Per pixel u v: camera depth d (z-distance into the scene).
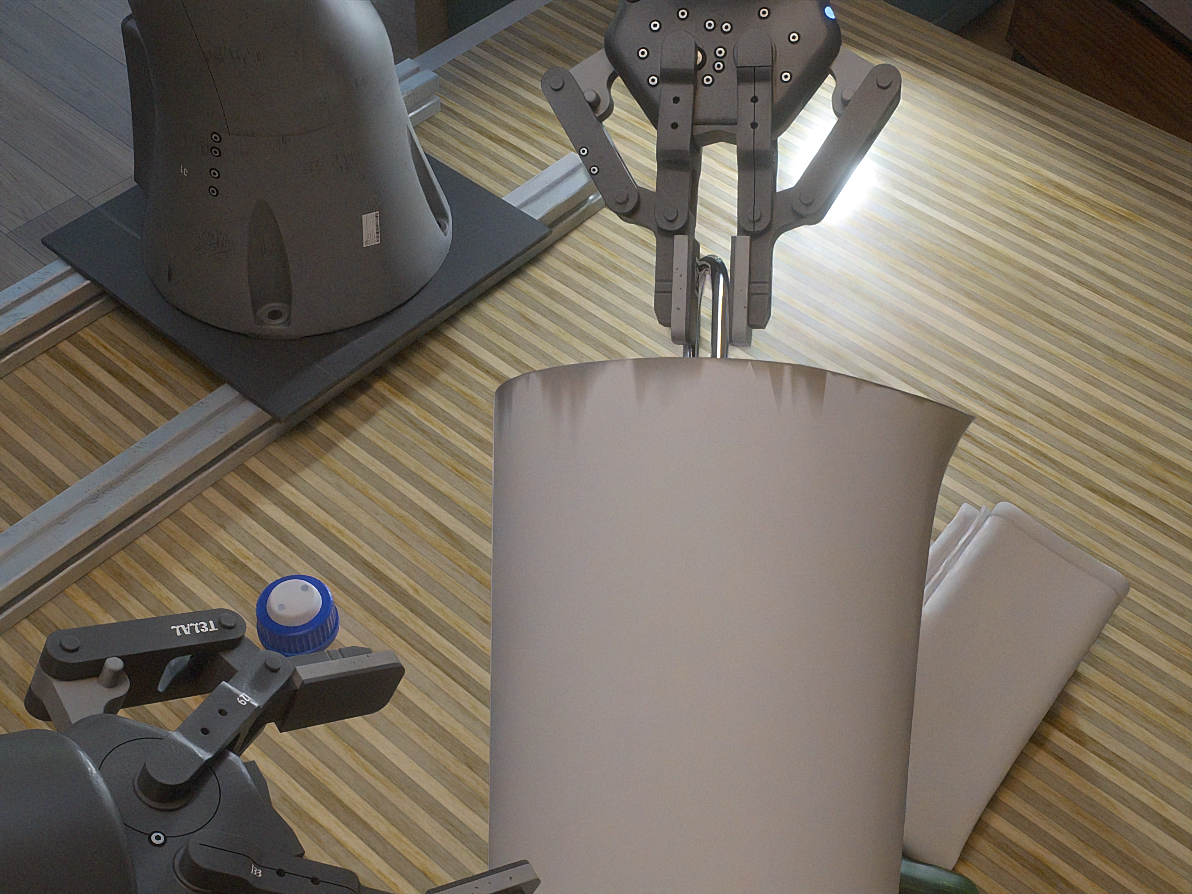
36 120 2.592
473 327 1.214
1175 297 1.263
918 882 0.868
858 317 1.235
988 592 0.973
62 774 0.347
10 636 1.005
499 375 1.179
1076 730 0.983
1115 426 1.163
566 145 1.374
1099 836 0.933
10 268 2.344
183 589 1.035
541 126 1.392
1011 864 0.919
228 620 0.442
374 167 1.096
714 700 0.465
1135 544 1.087
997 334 1.227
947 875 0.876
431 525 1.078
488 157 1.359
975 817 0.905
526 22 1.504
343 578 1.045
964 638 0.959
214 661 0.441
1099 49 2.425
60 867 0.333
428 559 1.058
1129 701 0.998
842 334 1.221
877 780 0.495
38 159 2.522
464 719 0.974
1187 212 1.338
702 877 0.456
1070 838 0.931
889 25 1.520
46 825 0.336
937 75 1.465
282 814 0.926
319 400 1.142
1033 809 0.944
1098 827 0.937
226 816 0.392
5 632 1.007
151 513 1.059
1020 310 1.247
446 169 1.272
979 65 1.479
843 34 1.507
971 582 0.974
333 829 0.920
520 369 1.184
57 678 0.409
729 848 0.459
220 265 1.106
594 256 1.275
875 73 0.526
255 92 1.007
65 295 1.166
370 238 1.116
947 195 1.344
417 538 1.070
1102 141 1.403
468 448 1.128
